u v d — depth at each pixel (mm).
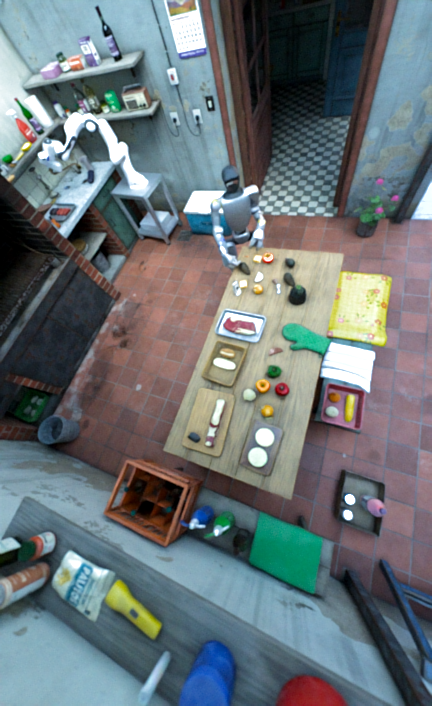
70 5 2002
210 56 2017
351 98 3492
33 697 554
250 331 1735
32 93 2595
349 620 1259
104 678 639
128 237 3421
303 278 1864
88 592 747
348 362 1829
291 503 1930
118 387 2700
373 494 1834
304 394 1528
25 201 2038
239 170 2889
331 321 1972
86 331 2903
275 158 3667
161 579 738
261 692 601
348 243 2777
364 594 1410
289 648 628
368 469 1906
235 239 2191
